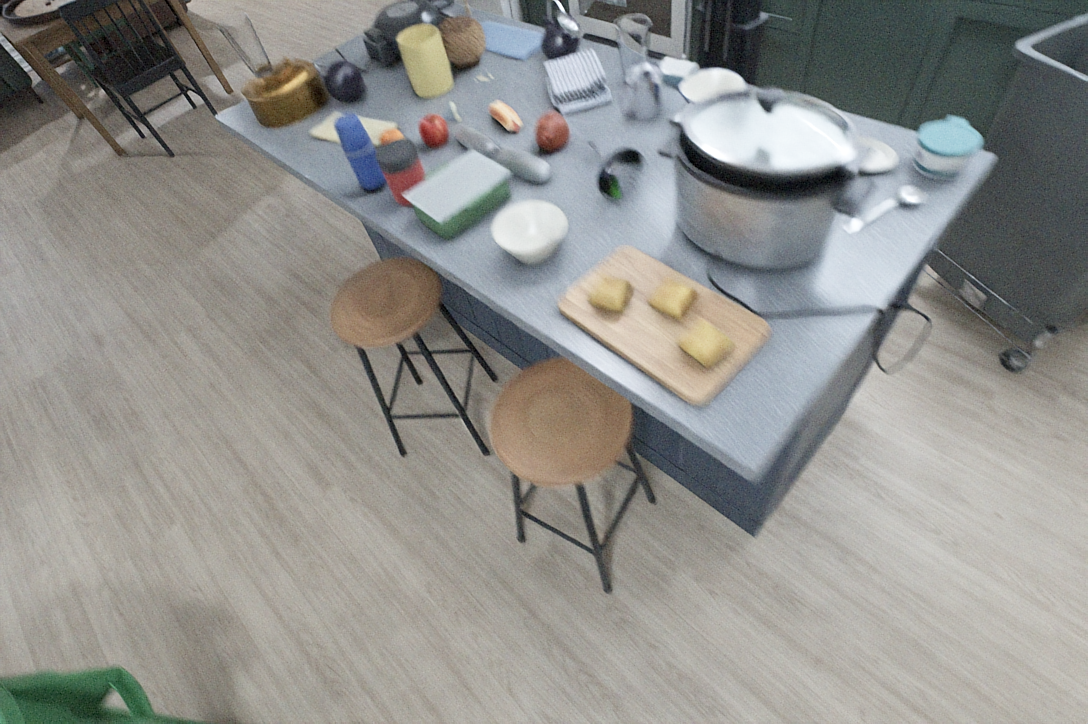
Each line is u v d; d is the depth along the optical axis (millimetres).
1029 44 1430
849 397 1683
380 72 1797
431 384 2189
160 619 1805
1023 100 1481
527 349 1979
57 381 2524
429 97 1655
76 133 3972
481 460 1961
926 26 2097
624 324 1024
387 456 2030
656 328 1007
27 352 2672
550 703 1503
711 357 919
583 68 1485
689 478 1715
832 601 1541
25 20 3171
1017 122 1516
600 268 1115
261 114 1670
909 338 1982
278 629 1729
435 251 1250
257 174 3283
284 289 2651
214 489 2061
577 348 1032
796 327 985
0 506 2166
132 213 3245
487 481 1911
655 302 1005
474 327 2223
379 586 1758
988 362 1883
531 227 1211
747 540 1669
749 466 852
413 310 1529
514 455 1223
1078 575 1488
